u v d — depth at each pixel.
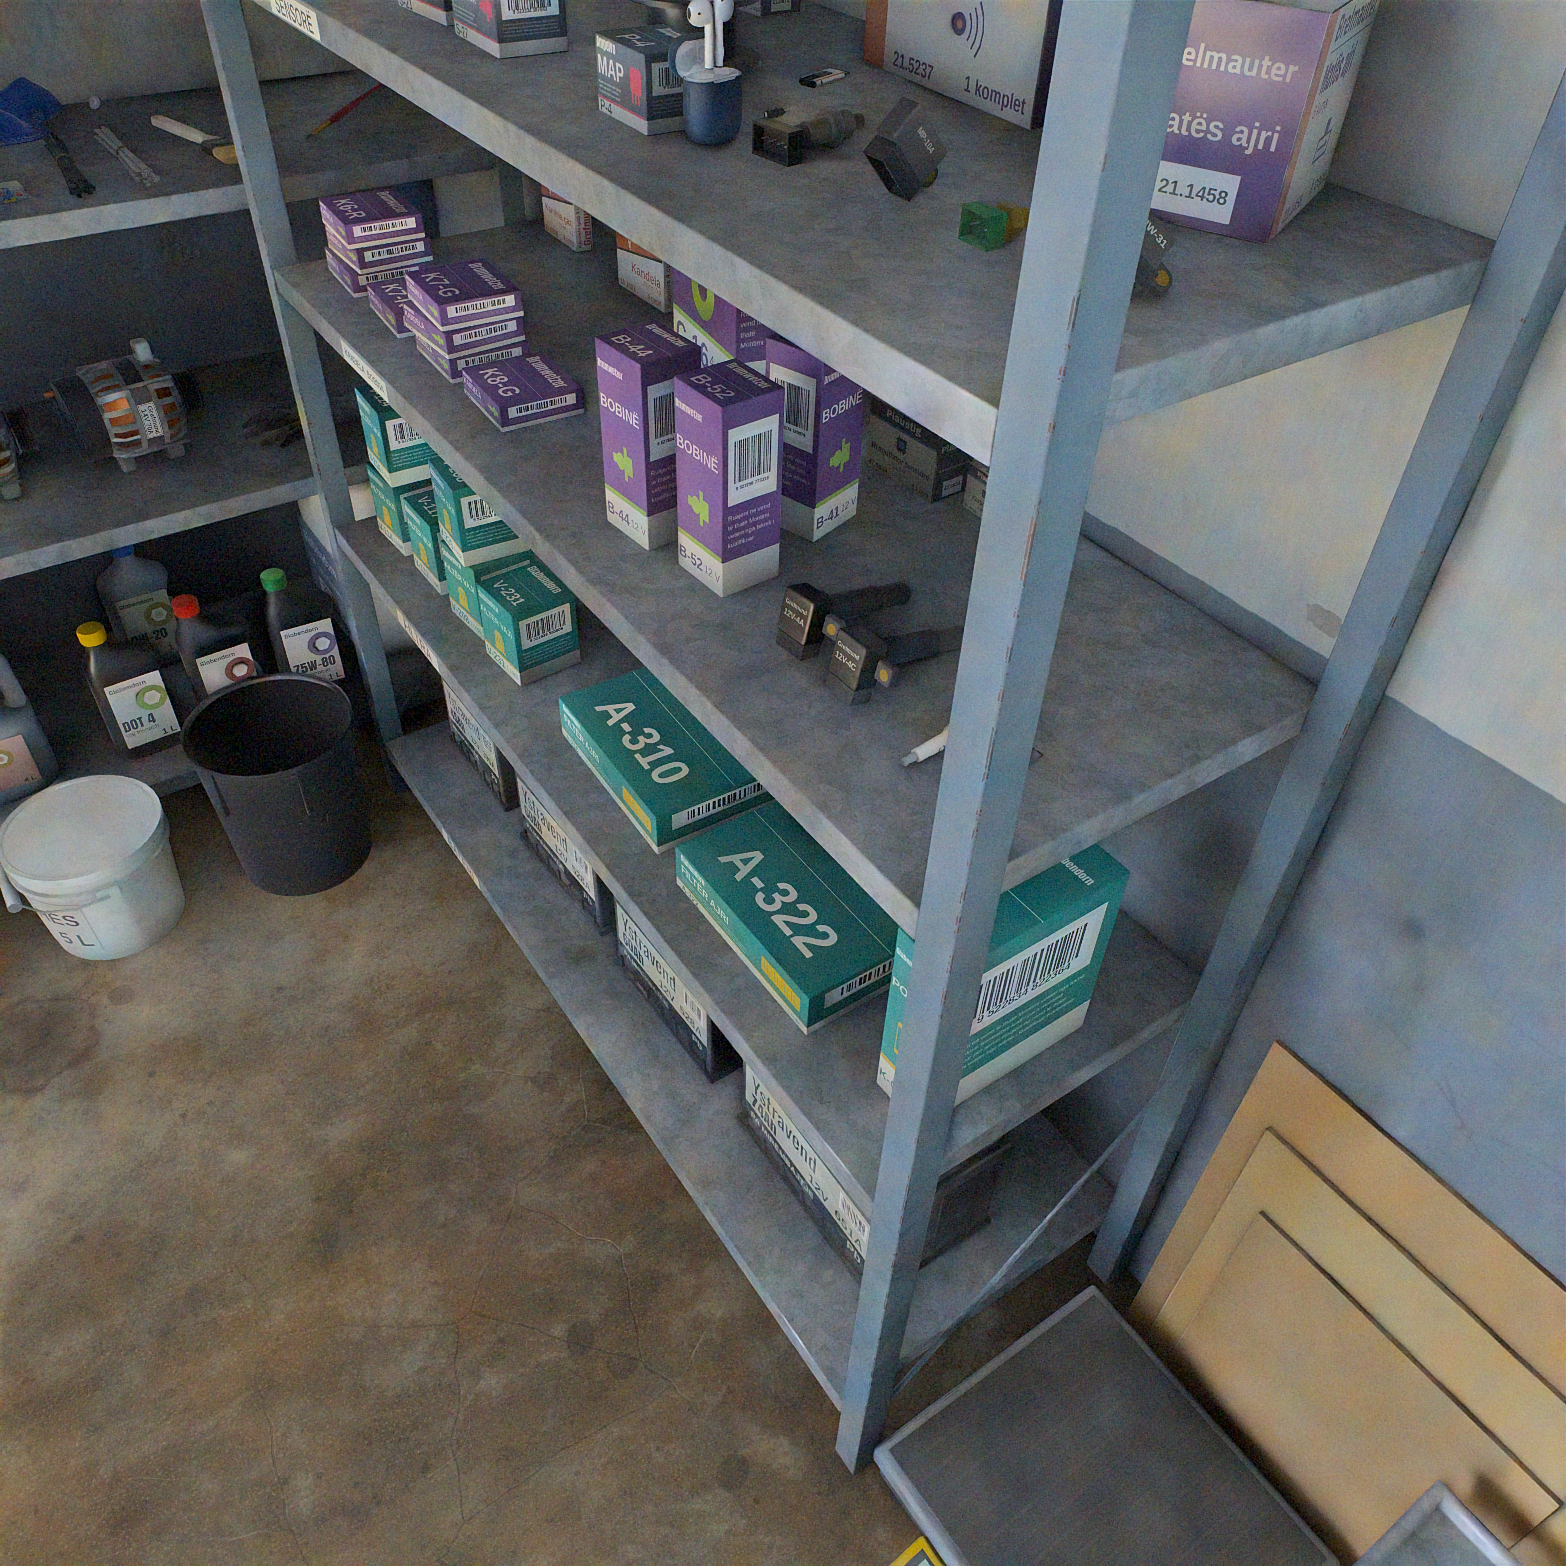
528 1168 1.637
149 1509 1.330
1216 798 1.143
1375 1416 1.205
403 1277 1.524
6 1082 1.705
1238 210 0.742
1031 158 0.855
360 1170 1.627
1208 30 0.699
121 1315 1.479
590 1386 1.438
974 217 0.732
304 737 2.015
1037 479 0.568
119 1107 1.683
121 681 1.915
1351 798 1.018
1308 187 0.785
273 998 1.822
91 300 1.943
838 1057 1.154
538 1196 1.608
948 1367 1.467
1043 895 1.025
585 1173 1.634
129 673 1.916
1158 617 1.057
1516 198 0.719
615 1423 1.409
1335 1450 1.263
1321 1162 1.183
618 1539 1.324
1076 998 1.140
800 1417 1.421
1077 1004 1.150
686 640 1.011
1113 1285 1.547
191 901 1.953
